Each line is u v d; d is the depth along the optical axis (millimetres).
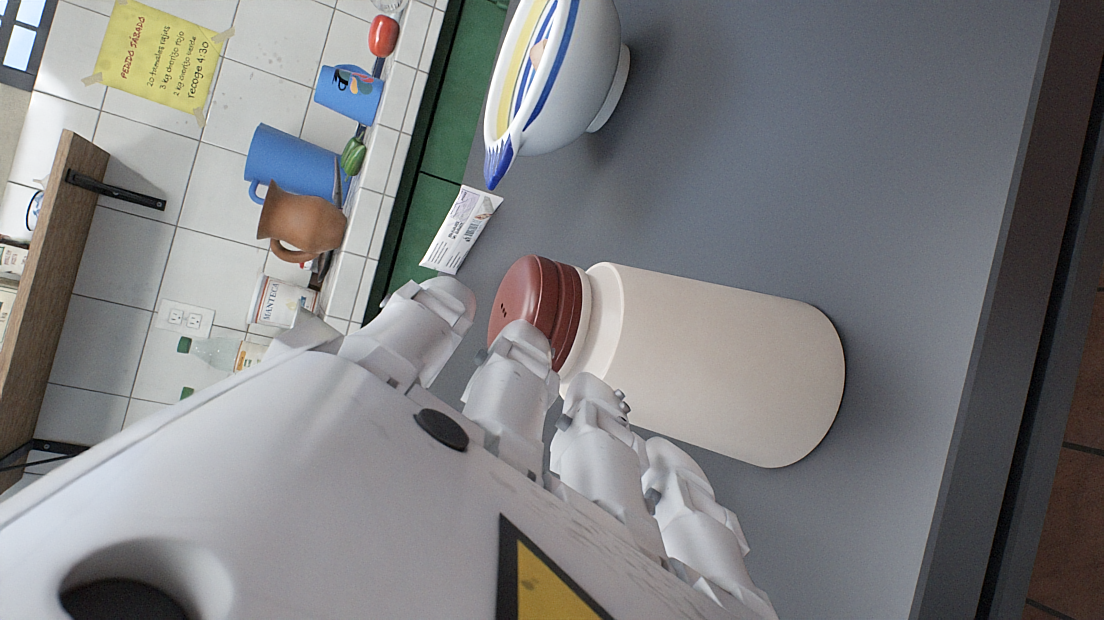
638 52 431
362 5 1586
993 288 174
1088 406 807
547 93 394
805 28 274
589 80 402
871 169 222
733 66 319
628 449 113
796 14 282
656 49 406
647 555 79
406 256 1134
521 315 185
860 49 241
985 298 174
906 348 193
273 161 1392
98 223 1424
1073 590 774
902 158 211
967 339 176
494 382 105
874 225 215
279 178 1413
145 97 1438
